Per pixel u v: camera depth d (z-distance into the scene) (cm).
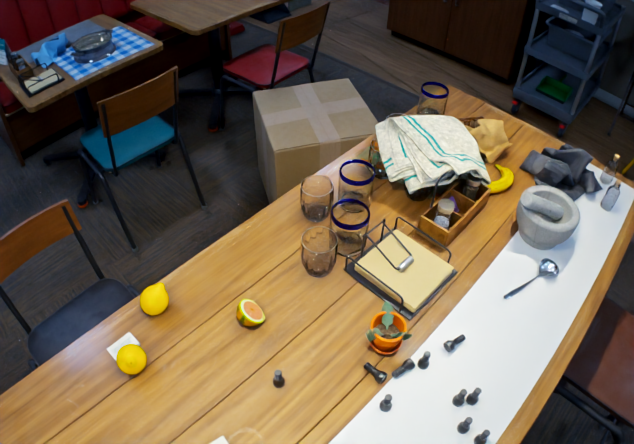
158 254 230.7
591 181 124.3
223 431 82.8
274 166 210.8
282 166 211.1
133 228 242.4
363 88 339.7
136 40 232.4
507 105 330.8
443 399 87.2
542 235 107.5
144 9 264.3
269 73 260.9
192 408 85.7
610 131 308.7
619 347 121.7
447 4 344.0
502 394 87.4
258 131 242.5
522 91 306.1
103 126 180.5
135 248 230.4
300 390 89.1
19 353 187.6
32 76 202.5
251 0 268.6
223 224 245.4
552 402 176.7
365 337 97.5
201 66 359.9
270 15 432.2
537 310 101.2
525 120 318.2
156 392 87.6
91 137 220.5
